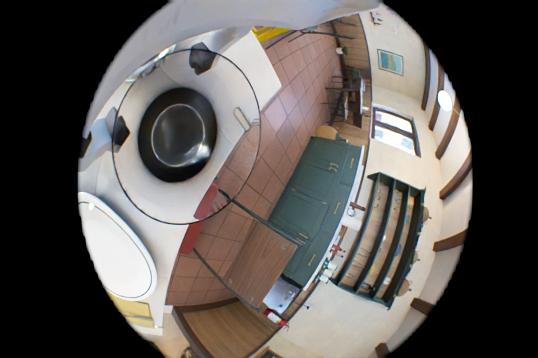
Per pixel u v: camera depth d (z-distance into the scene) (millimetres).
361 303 907
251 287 375
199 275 978
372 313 703
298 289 1126
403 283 582
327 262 1190
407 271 614
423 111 1273
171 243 126
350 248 1413
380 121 2054
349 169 1439
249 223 1425
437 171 851
